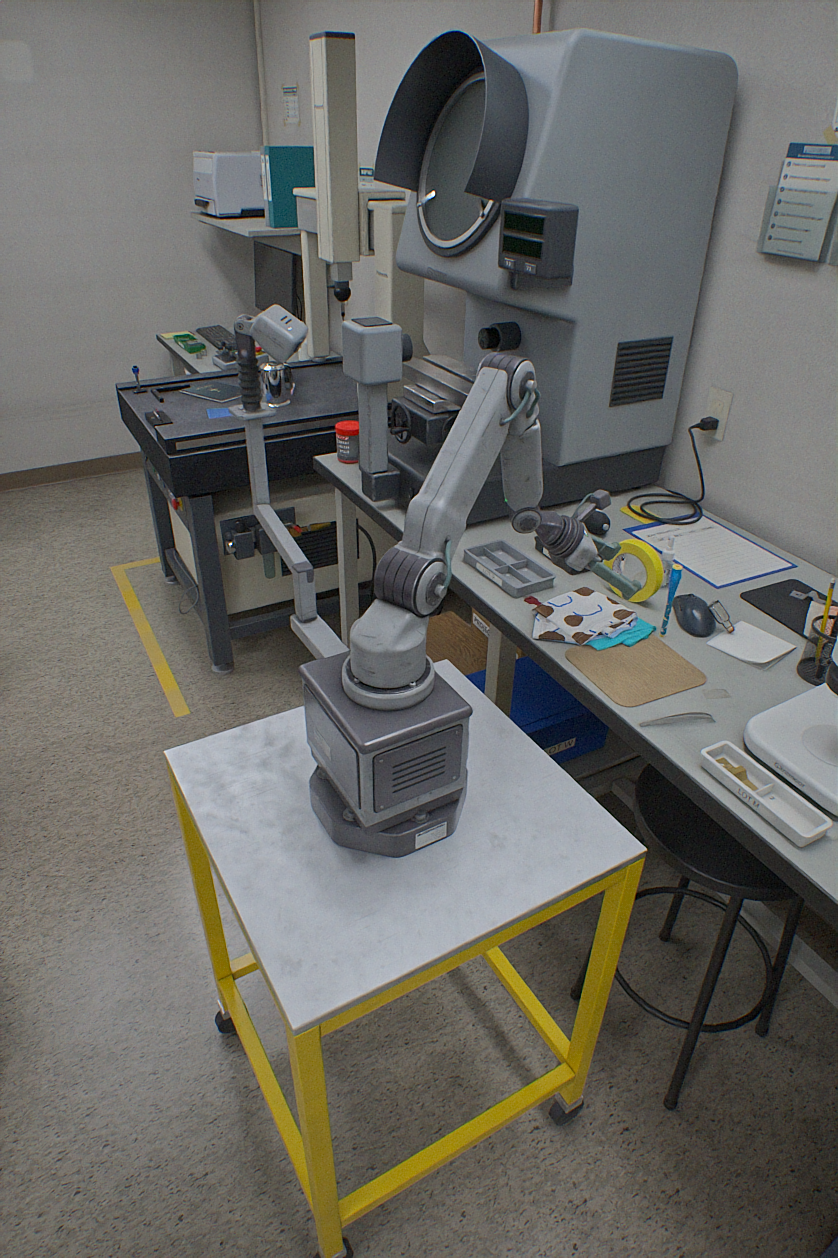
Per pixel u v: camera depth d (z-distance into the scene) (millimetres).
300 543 2779
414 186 1743
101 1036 1668
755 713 1258
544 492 1857
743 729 1224
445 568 1013
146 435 2542
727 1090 1590
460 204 1608
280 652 2900
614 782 2102
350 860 1082
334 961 950
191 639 2963
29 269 3673
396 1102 1566
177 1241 1354
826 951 1868
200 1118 1532
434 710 1017
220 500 2669
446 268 1664
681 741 1199
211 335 3872
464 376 1802
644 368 1785
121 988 1764
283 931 984
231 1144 1493
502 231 1435
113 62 3430
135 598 3209
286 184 3110
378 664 990
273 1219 1387
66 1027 1683
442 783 1068
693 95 1504
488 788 1203
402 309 2429
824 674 1346
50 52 3306
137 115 3573
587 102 1411
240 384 1228
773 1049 1664
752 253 1665
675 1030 1700
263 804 1168
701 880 1269
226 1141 1497
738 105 1600
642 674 1340
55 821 2184
